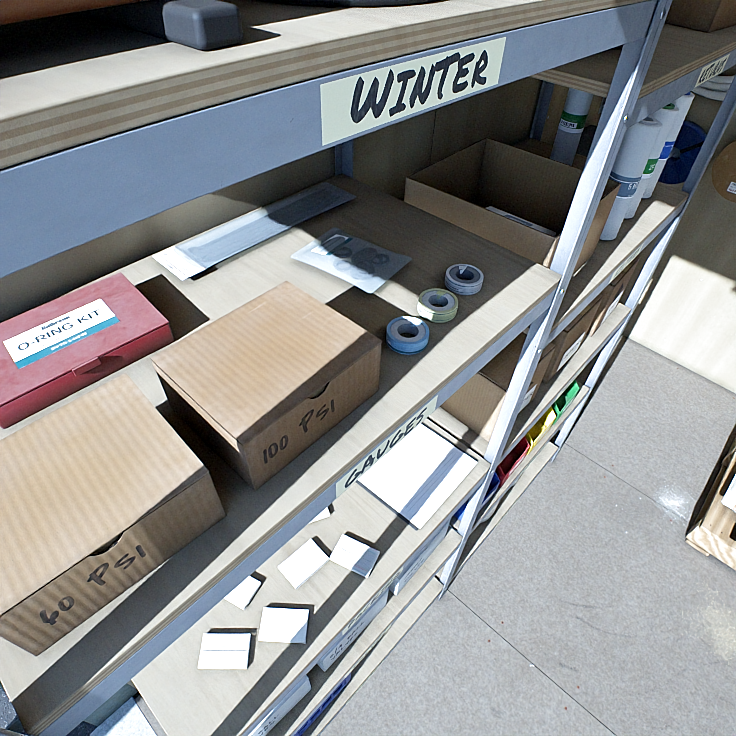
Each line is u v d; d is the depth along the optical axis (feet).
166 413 1.748
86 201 0.599
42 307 1.973
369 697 4.972
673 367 8.475
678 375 8.340
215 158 0.701
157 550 1.316
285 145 0.780
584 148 5.190
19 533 1.149
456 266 2.340
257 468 1.477
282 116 0.747
